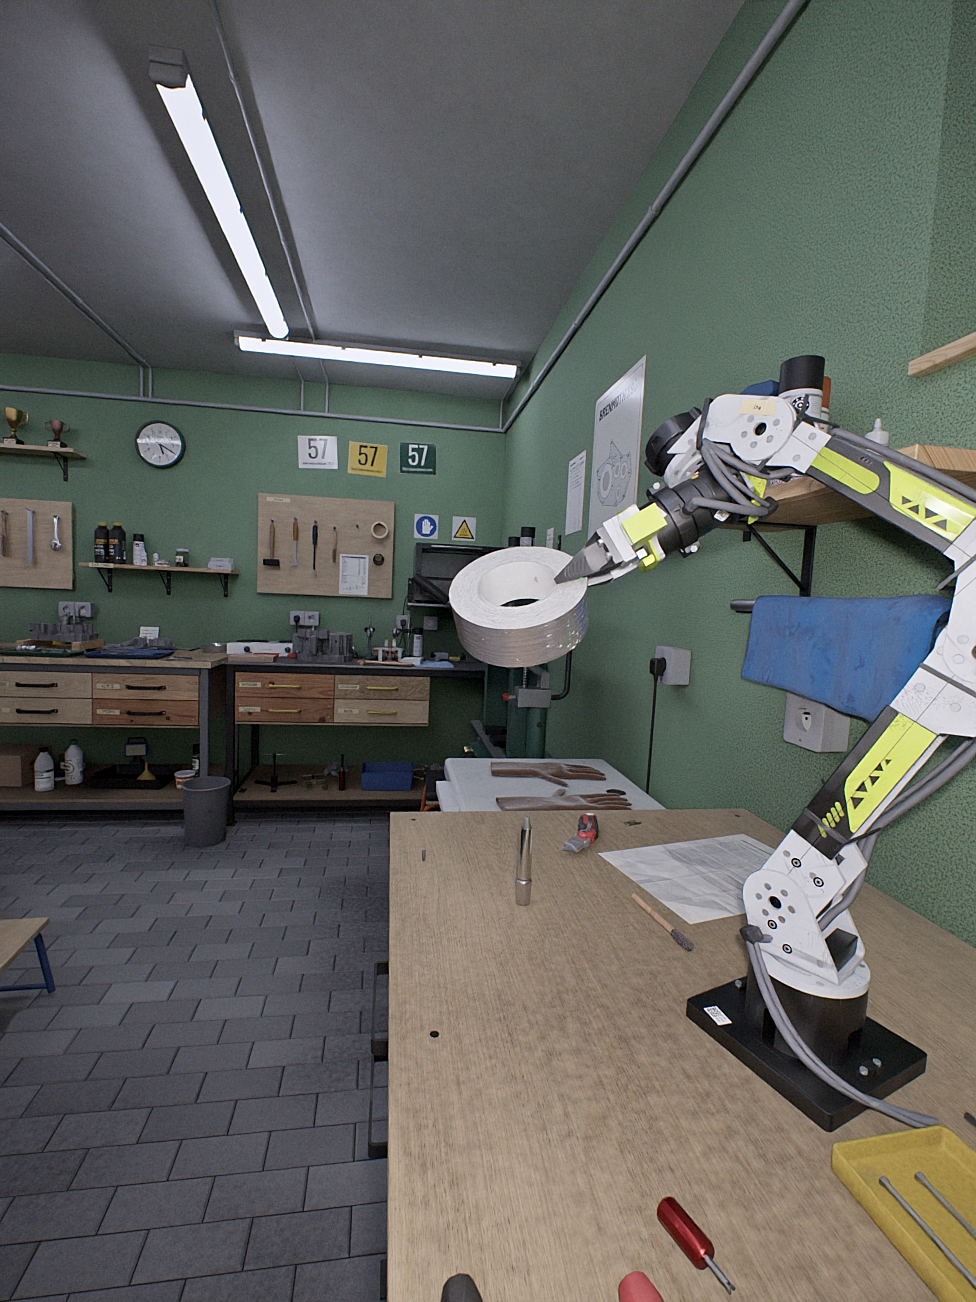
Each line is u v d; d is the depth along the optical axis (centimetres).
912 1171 40.6
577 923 71.4
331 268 237.1
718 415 54.2
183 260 235.7
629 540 51.3
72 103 159.7
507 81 147.4
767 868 52.2
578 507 227.5
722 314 130.3
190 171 184.6
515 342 297.8
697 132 143.8
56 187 194.5
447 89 150.6
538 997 57.7
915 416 80.7
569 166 175.6
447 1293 30.8
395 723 330.6
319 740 387.0
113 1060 157.9
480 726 227.4
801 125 105.7
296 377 360.3
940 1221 37.2
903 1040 51.6
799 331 104.9
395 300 260.7
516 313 267.6
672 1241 35.7
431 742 398.2
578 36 134.7
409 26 134.1
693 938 69.2
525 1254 34.7
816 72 102.1
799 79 106.6
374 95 153.4
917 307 80.8
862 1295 33.2
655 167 167.6
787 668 90.5
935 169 78.5
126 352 328.4
